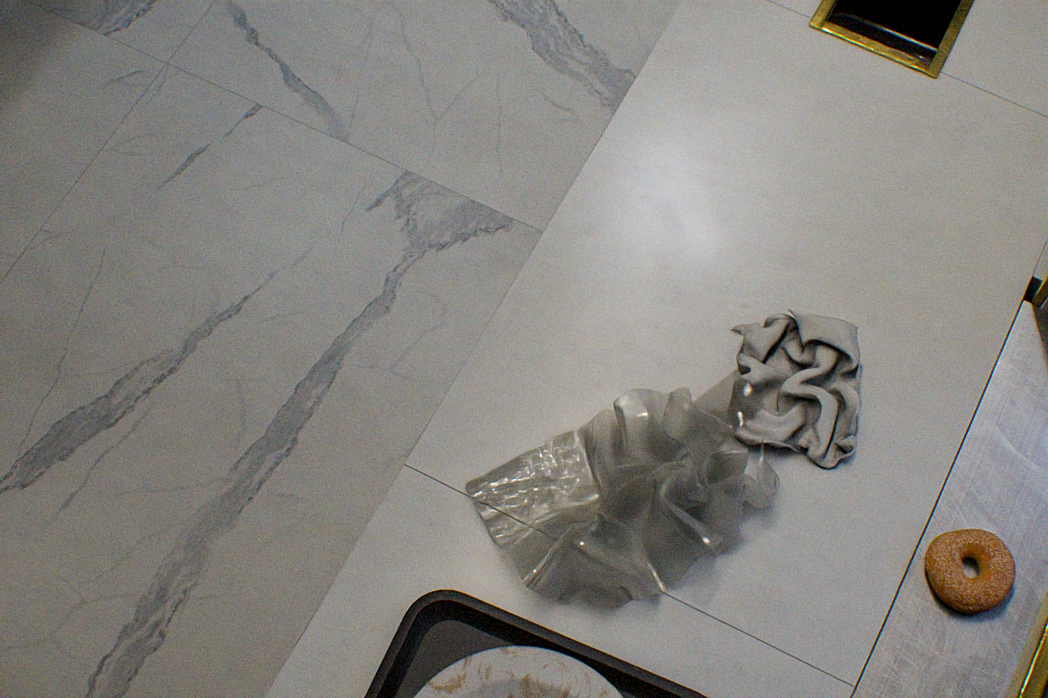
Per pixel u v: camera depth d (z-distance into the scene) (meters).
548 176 2.803
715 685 1.491
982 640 1.509
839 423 1.597
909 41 2.118
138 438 2.582
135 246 2.743
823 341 1.606
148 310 2.687
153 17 2.963
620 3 2.974
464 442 1.602
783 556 1.548
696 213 1.721
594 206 1.725
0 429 2.590
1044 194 1.732
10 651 2.424
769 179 1.740
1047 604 0.741
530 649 1.453
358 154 2.825
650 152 1.756
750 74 1.803
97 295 2.700
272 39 2.939
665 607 1.525
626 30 2.946
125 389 2.621
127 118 2.862
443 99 2.877
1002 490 1.577
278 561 2.489
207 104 2.874
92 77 2.903
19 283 2.711
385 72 2.904
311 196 2.786
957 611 1.522
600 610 1.524
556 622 1.519
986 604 1.503
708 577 1.539
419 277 2.714
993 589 1.504
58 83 2.897
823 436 1.578
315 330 2.669
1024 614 1.520
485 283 2.708
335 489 2.543
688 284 1.682
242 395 2.616
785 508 1.570
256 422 2.595
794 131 1.768
